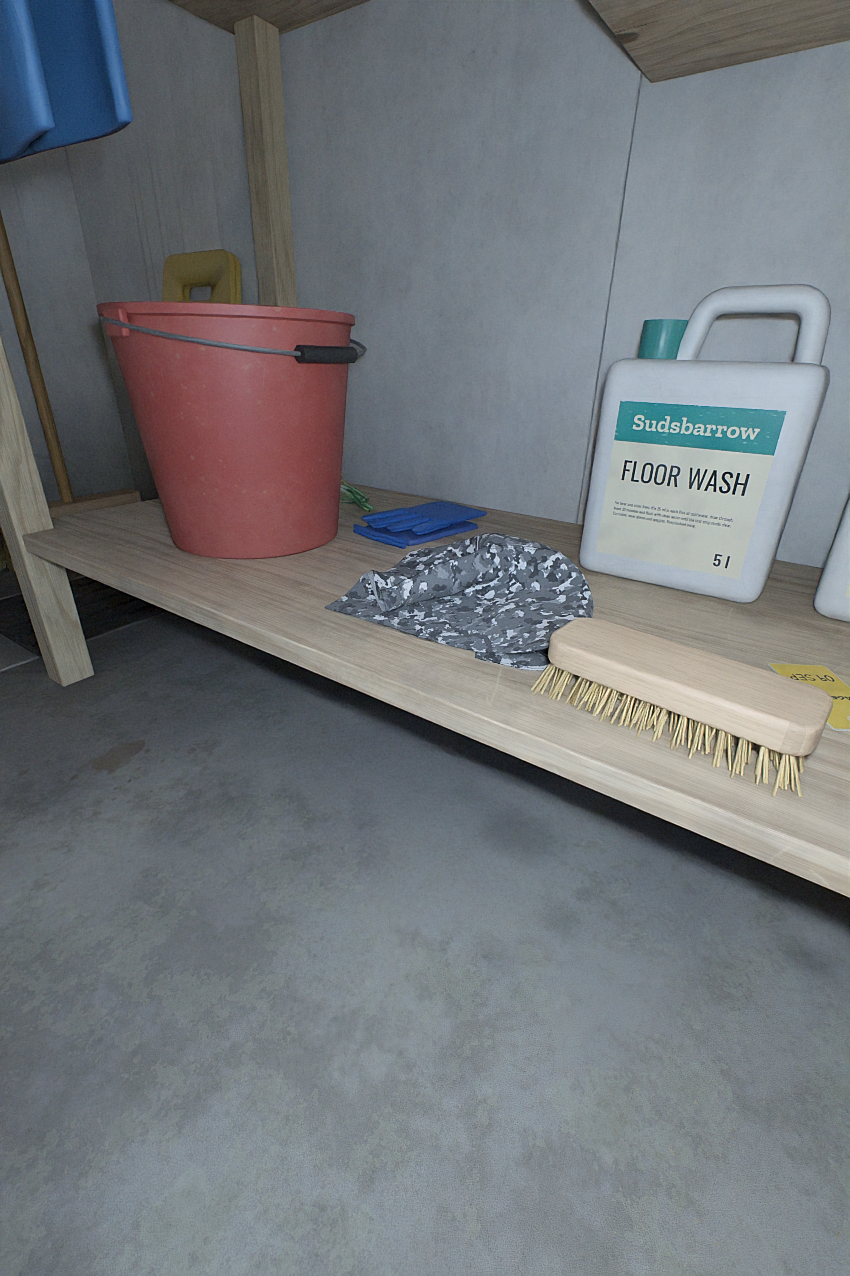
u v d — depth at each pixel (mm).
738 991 442
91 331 1309
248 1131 355
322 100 825
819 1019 424
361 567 633
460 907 503
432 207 789
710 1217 325
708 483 530
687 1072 390
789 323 615
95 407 1360
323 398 607
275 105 829
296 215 918
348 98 802
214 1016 416
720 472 521
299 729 734
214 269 1020
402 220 821
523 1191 333
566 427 792
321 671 460
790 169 572
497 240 756
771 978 451
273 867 537
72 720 741
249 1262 304
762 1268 307
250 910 496
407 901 507
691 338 540
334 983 440
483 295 792
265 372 552
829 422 626
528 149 698
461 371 851
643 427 544
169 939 470
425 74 734
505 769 672
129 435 1415
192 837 568
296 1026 411
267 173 848
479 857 554
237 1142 350
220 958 456
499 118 704
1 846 552
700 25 490
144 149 1053
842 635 503
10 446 678
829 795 316
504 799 627
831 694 410
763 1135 360
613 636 390
